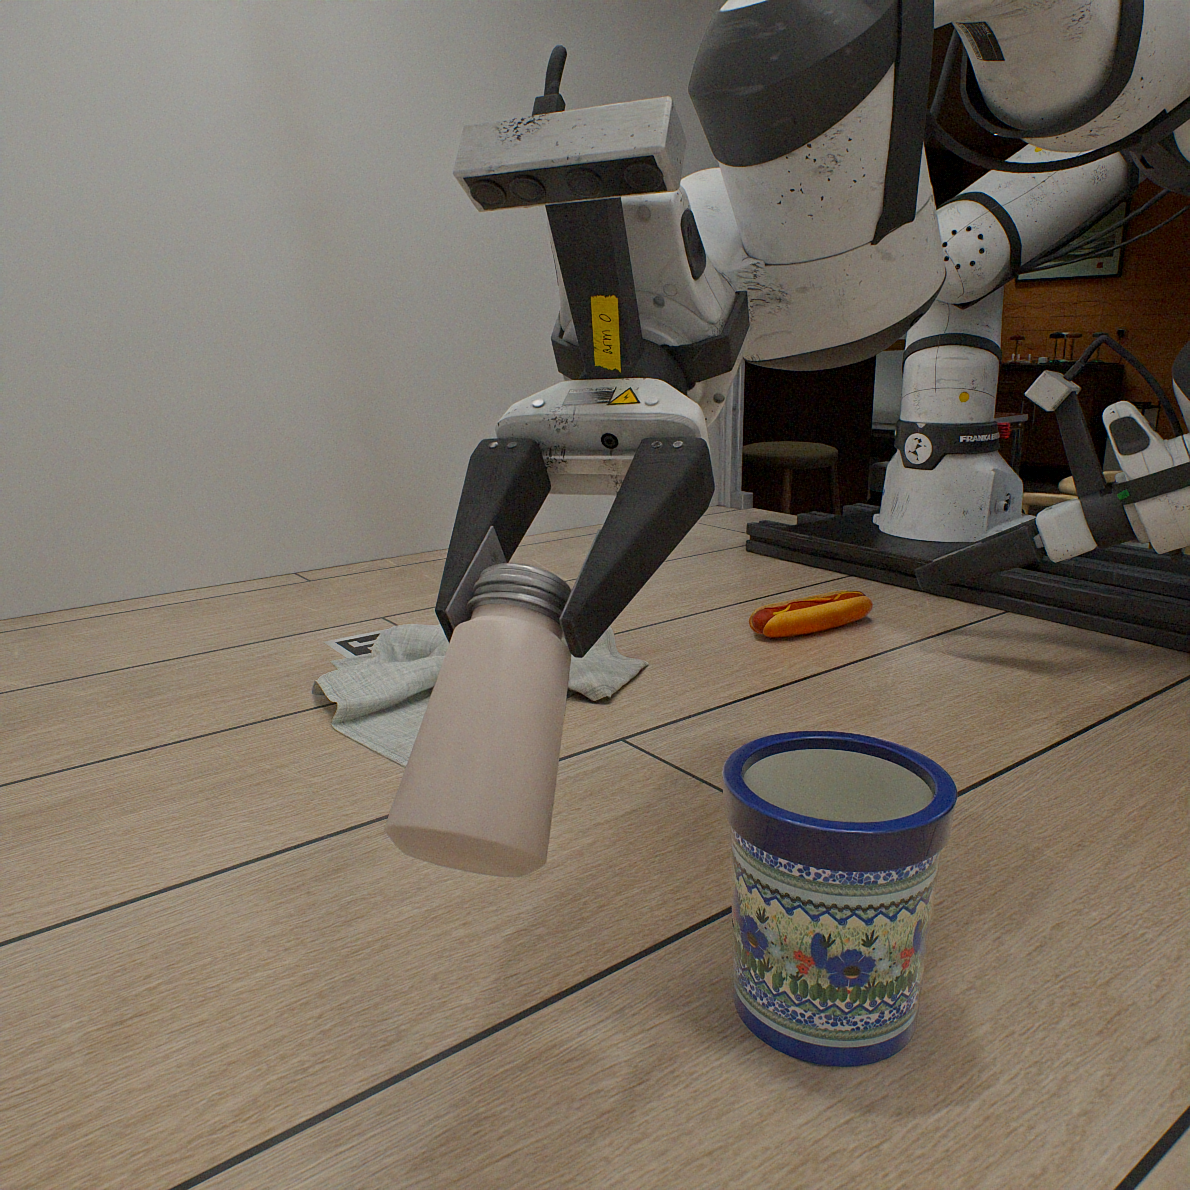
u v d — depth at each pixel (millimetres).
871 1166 351
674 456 392
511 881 537
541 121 377
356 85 1166
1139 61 526
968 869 543
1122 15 507
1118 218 6720
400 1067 401
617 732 735
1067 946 474
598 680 794
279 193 1138
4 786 660
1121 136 571
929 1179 345
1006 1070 395
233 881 541
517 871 322
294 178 1145
